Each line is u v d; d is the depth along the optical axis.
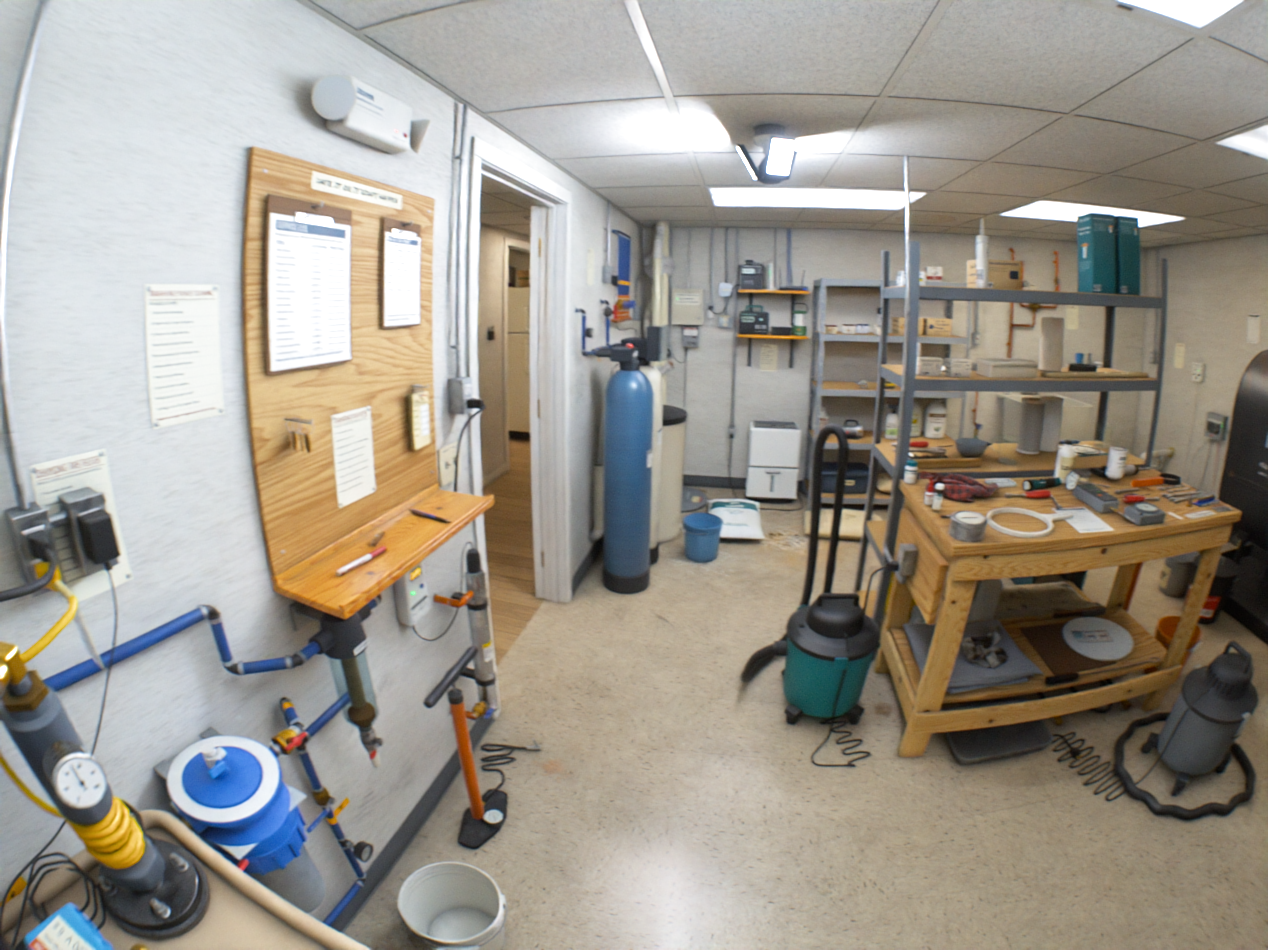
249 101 0.730
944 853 0.885
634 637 2.218
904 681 1.497
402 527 1.106
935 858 0.878
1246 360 2.080
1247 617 1.199
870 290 3.925
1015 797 1.003
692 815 1.211
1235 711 0.611
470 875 0.820
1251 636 1.106
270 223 0.787
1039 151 1.525
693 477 4.305
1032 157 1.606
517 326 5.516
